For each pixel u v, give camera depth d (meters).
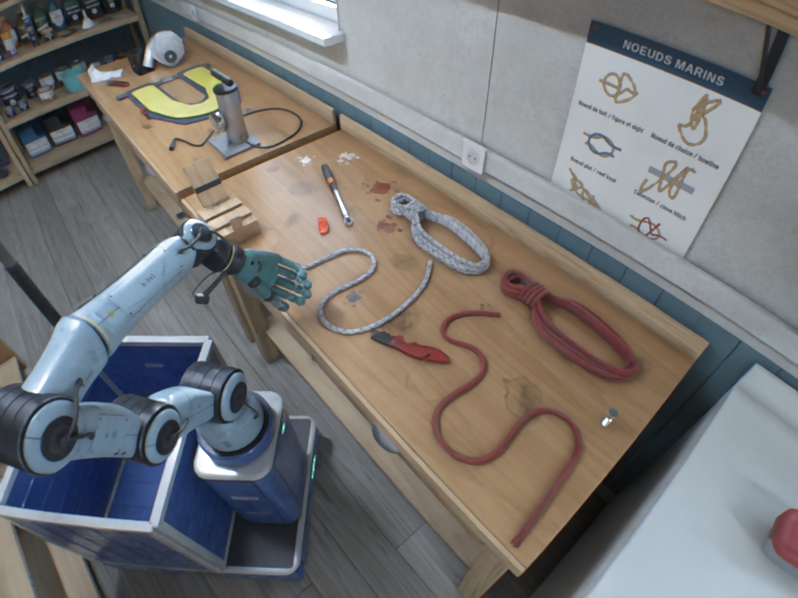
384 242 1.286
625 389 0.975
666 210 0.927
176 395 0.866
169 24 2.673
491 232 1.314
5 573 1.030
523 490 0.836
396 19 1.237
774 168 0.725
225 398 0.981
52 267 2.508
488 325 1.091
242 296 1.728
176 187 1.468
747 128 0.724
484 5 1.004
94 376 0.632
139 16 2.931
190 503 1.163
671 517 0.786
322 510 1.662
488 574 1.070
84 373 0.610
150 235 2.680
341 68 1.559
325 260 1.232
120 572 1.491
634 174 0.942
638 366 1.013
